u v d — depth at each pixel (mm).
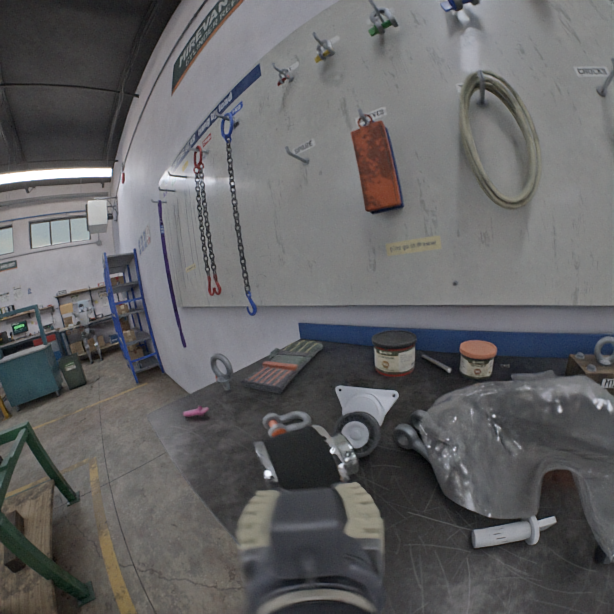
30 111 1040
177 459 263
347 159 485
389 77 344
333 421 330
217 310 1170
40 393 1740
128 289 3288
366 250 525
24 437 502
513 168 269
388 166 373
